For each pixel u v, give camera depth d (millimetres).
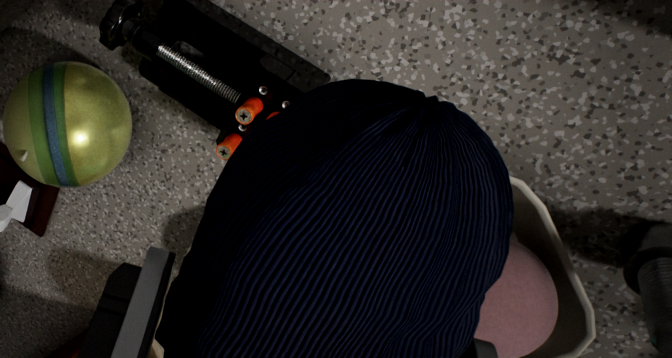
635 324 298
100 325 128
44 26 400
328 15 304
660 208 270
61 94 339
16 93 351
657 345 233
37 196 469
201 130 375
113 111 351
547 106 274
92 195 451
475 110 290
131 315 127
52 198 470
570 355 299
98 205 453
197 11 319
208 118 346
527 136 284
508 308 266
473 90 287
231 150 311
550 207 293
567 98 269
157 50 330
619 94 258
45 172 350
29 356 604
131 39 330
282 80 295
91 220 465
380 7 290
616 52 252
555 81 268
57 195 469
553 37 261
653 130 258
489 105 286
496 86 281
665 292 243
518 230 300
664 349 233
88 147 343
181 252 432
